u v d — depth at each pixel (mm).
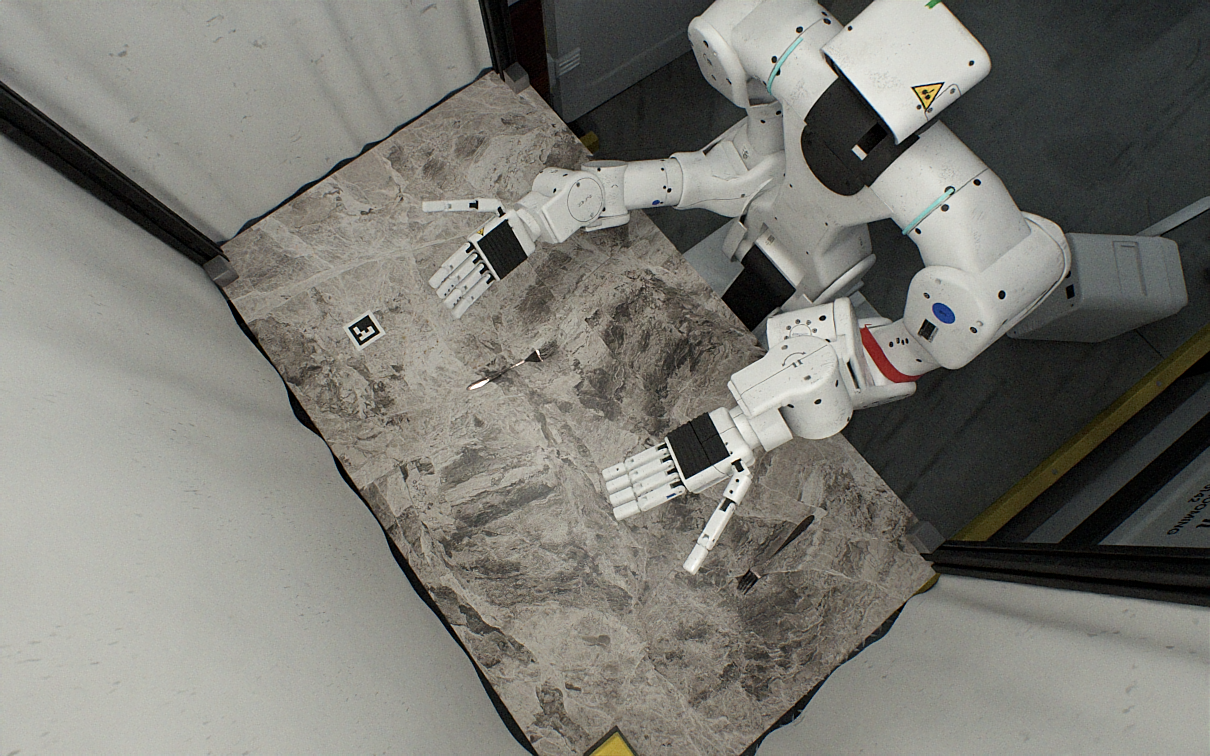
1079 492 1880
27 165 786
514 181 1223
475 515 1062
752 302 1225
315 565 750
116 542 463
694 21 786
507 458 1086
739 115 2160
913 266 2015
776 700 988
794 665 1001
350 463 1085
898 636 976
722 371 1124
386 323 1149
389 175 1227
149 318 784
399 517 1061
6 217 647
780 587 1031
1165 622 613
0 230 608
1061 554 755
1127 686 576
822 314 705
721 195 1019
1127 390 1908
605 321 1149
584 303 1158
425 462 1085
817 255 933
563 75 1905
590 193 929
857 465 1081
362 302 1160
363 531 965
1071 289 1674
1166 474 1614
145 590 462
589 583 1033
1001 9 2268
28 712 323
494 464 1083
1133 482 1689
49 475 444
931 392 1909
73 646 374
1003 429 1880
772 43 716
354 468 1083
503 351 1135
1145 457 1801
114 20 783
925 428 1881
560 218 914
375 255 1184
